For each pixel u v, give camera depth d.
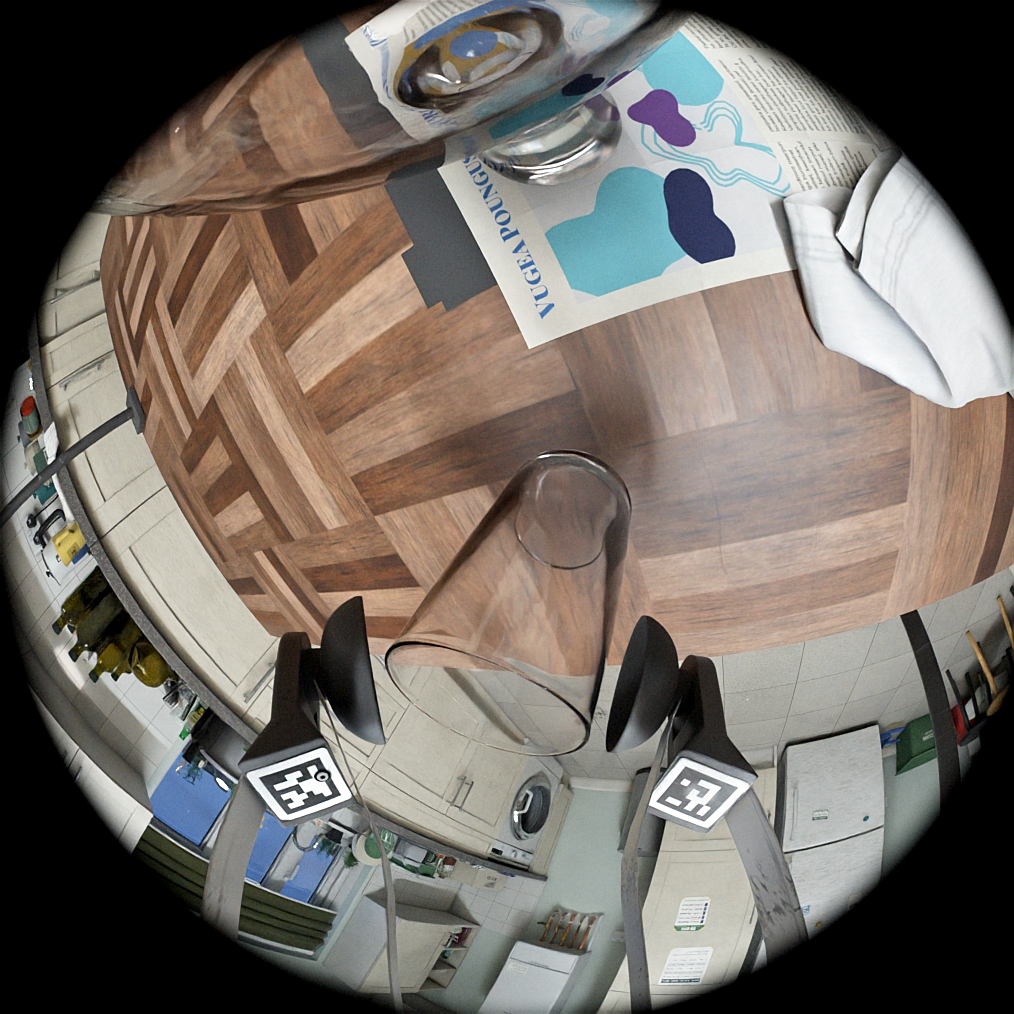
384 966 0.647
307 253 0.146
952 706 0.829
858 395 0.103
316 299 0.160
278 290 0.163
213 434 0.262
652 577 0.187
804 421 0.119
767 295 0.101
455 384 0.165
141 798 0.411
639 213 0.101
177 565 0.672
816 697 1.137
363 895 1.093
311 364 0.184
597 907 1.286
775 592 0.165
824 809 0.889
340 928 0.833
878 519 0.122
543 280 0.127
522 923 1.287
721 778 0.055
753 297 0.104
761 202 0.081
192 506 0.374
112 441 0.519
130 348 0.263
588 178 0.098
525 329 0.141
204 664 0.667
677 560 0.176
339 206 0.127
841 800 0.863
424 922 1.029
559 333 0.137
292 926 0.637
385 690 1.186
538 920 1.293
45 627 0.388
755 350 0.114
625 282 0.118
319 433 0.211
